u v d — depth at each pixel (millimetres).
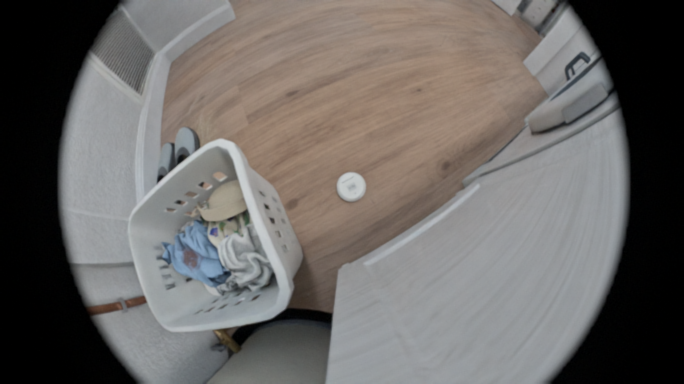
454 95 559
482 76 596
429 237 238
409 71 577
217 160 296
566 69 175
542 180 122
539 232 74
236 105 547
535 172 151
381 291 171
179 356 182
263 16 691
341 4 700
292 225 466
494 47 675
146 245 262
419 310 104
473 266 108
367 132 520
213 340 349
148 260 248
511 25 865
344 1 711
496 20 825
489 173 351
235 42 640
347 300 178
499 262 88
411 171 496
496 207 169
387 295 158
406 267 188
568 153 103
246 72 582
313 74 569
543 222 78
